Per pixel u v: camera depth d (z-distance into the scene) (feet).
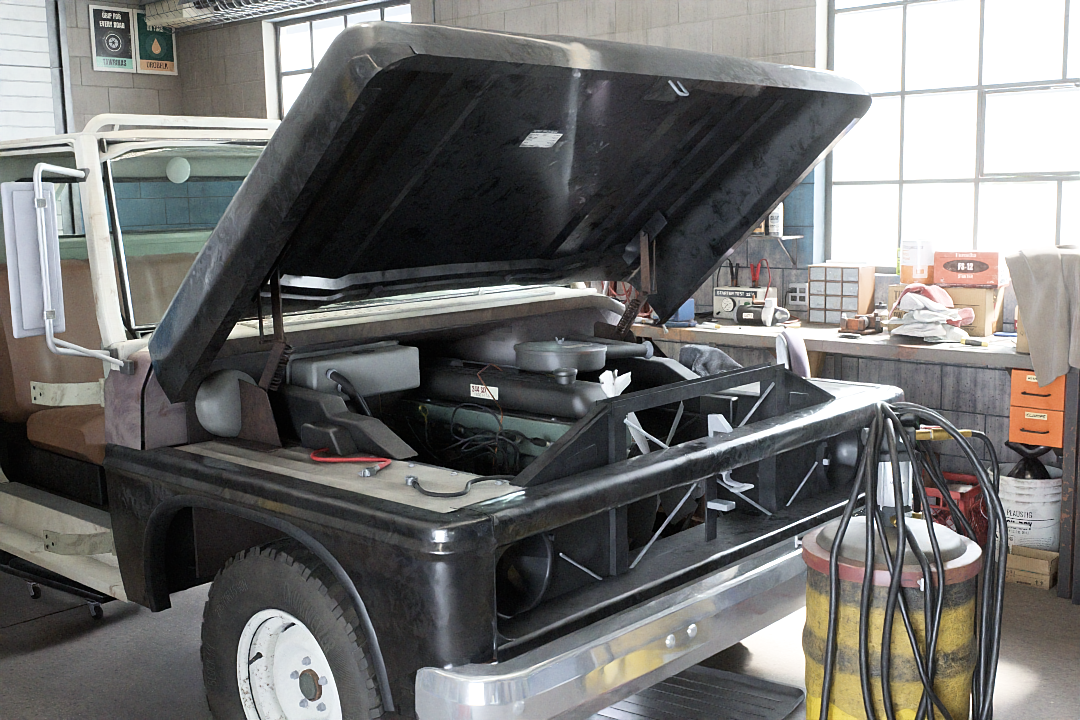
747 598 9.247
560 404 10.611
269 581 9.125
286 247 9.326
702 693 11.991
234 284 8.553
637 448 10.238
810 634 8.448
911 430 8.204
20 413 12.934
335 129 7.583
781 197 12.675
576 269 13.079
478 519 7.564
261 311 9.472
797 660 12.811
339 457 9.392
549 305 13.182
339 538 8.056
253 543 10.576
